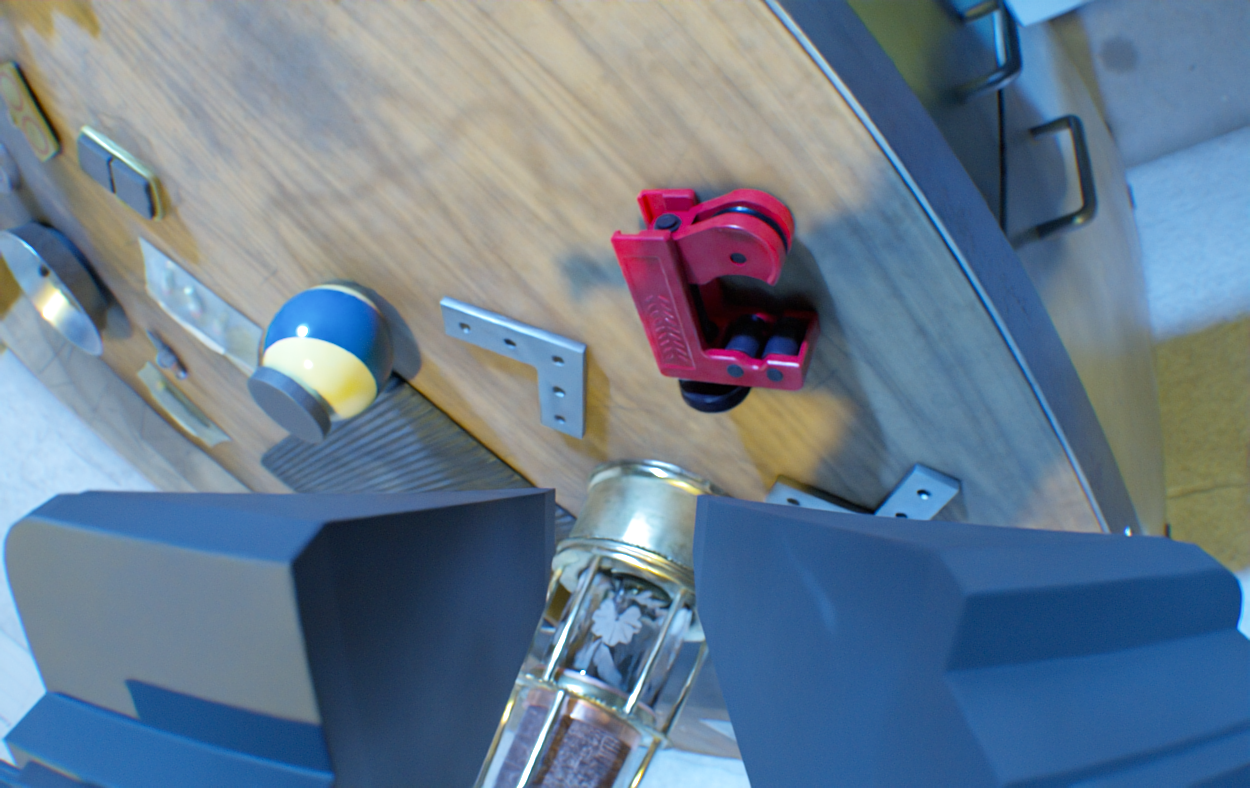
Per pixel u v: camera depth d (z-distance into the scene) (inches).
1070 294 15.01
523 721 11.17
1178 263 29.93
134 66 9.60
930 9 13.50
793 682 2.72
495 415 13.62
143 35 8.94
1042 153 16.85
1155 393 21.98
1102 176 24.35
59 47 9.83
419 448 15.79
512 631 3.61
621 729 10.83
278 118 9.47
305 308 10.94
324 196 10.51
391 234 10.62
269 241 12.10
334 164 9.84
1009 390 8.27
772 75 6.50
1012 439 8.87
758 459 11.47
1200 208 30.37
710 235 7.40
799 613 2.71
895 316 8.19
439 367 13.08
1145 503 17.40
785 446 10.94
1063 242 15.78
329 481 20.41
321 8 7.64
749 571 3.34
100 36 9.25
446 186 9.39
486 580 3.16
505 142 8.43
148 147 11.28
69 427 22.54
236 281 13.77
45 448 21.69
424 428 14.90
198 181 11.51
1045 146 17.43
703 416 11.15
